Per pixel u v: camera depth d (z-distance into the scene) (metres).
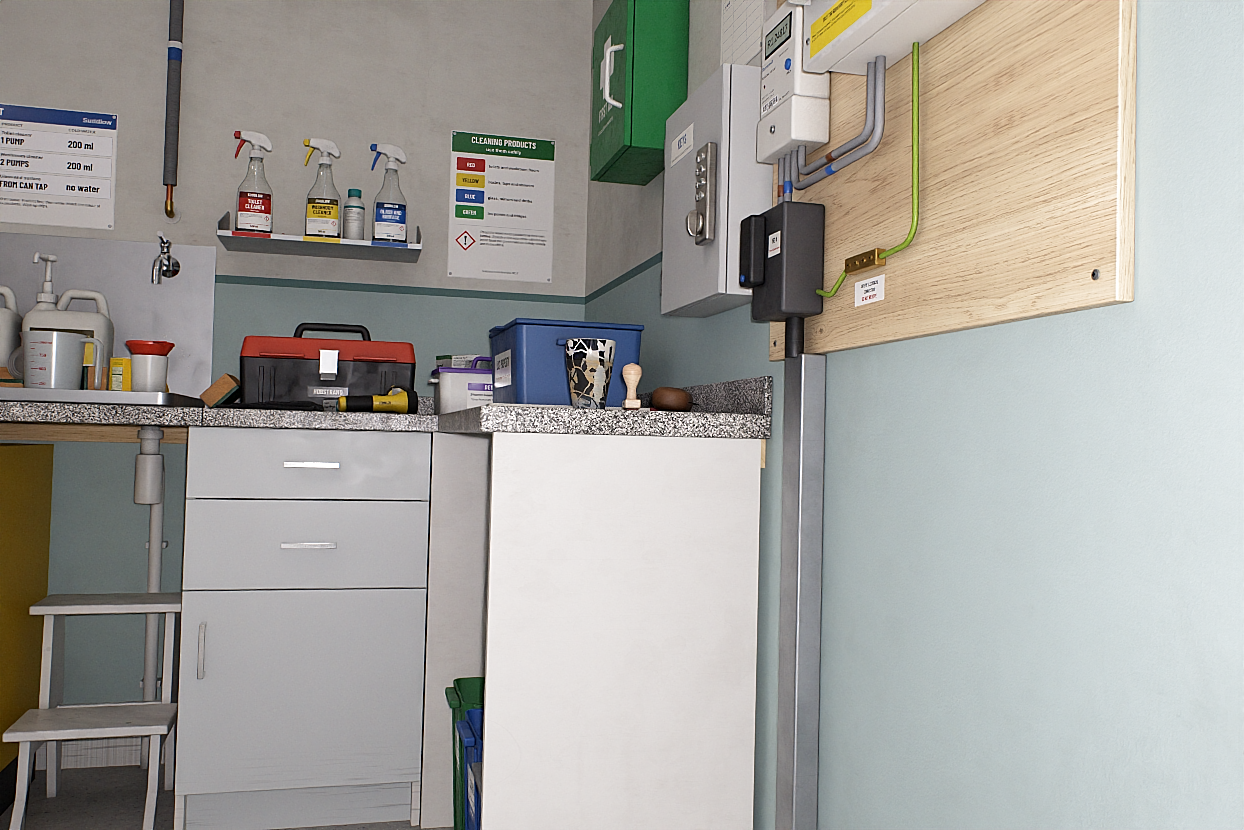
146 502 2.476
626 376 1.571
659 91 2.049
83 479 2.615
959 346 1.103
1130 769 0.843
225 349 2.708
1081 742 0.900
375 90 2.820
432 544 2.261
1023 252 0.969
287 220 2.754
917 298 1.151
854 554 1.319
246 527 2.165
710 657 1.561
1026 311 0.962
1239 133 0.758
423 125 2.851
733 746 1.567
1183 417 0.801
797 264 1.373
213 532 2.148
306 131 2.772
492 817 1.473
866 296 1.267
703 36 1.984
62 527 2.600
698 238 1.636
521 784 1.484
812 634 1.393
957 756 1.082
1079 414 0.917
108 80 2.651
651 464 1.544
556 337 2.000
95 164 2.637
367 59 2.817
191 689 2.131
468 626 2.277
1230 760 0.748
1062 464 0.936
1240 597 0.744
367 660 2.221
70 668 2.597
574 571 1.511
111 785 2.462
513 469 1.492
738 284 1.597
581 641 1.511
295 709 2.181
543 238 2.927
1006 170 0.999
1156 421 0.828
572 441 1.515
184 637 2.130
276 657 2.174
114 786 2.456
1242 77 0.757
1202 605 0.777
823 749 1.386
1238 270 0.755
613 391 2.035
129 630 2.634
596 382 1.677
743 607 1.576
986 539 1.045
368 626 2.223
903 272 1.183
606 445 1.527
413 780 2.239
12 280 2.581
